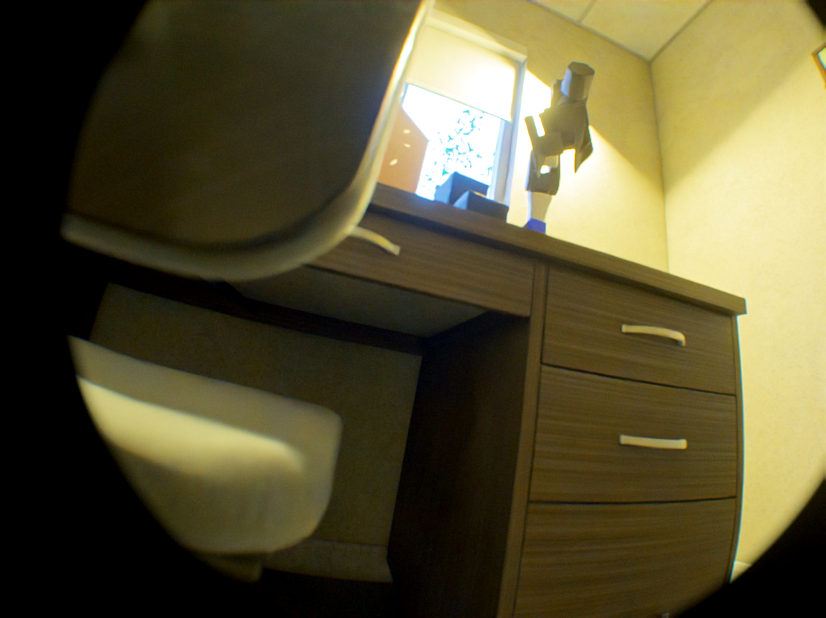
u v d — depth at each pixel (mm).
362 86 229
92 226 148
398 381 1026
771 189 1152
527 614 352
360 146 214
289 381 930
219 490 159
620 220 1521
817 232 968
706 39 1601
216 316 915
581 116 661
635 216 1560
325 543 826
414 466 829
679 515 452
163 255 166
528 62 1644
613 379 483
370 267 420
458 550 481
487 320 567
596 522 412
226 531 155
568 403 450
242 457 179
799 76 1100
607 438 453
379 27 252
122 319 825
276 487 182
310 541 817
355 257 418
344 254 415
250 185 179
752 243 1182
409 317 674
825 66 981
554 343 470
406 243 444
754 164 1238
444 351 842
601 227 1472
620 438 456
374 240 407
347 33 237
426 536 621
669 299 564
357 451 932
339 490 886
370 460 935
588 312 504
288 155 193
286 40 215
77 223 153
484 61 1593
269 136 192
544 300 486
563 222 1412
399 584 694
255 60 201
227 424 212
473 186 764
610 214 1512
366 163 216
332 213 199
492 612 351
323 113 210
